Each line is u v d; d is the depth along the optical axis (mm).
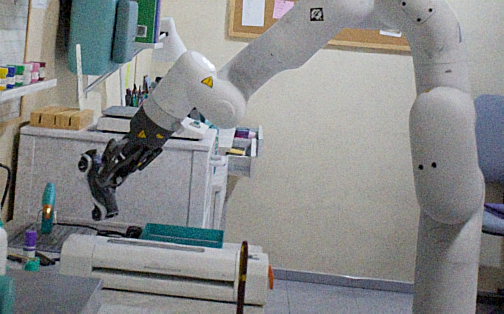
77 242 1712
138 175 2178
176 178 2168
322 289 4756
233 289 1660
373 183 4852
